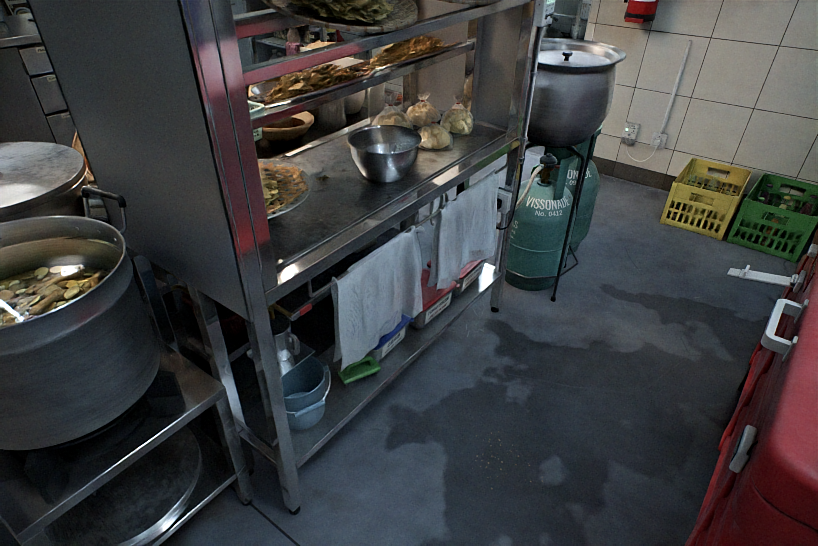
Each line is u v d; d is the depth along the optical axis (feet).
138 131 3.440
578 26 17.443
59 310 3.204
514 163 6.394
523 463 5.736
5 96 9.220
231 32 2.829
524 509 5.318
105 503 4.650
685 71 9.723
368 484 5.521
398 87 13.767
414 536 5.090
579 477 5.610
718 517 3.259
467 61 6.156
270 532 5.115
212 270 3.732
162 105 3.115
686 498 5.440
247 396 6.454
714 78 9.508
